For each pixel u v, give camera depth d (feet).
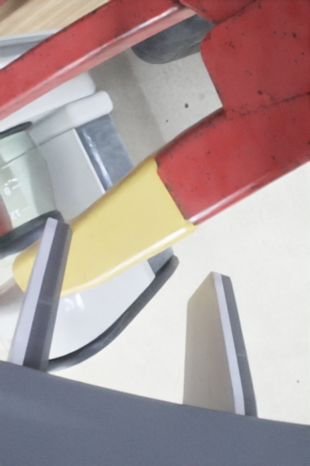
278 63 0.360
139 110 2.336
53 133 1.811
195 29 1.157
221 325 0.434
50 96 1.586
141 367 3.206
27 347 0.322
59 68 0.474
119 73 2.291
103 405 0.275
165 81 2.204
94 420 0.265
